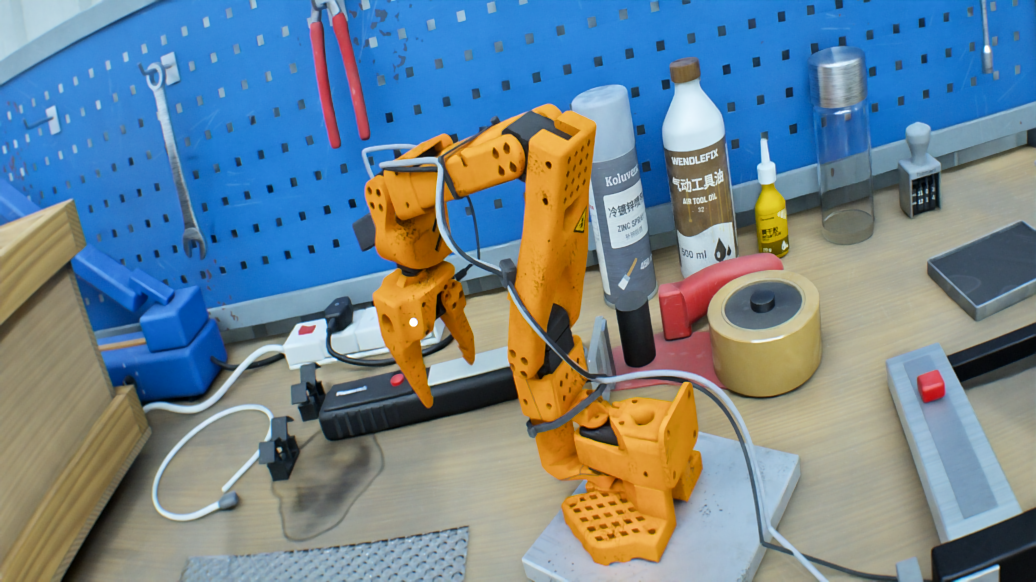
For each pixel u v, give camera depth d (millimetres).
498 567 482
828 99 743
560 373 471
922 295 656
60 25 739
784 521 464
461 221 835
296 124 797
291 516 560
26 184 791
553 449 494
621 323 663
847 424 533
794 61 809
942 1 800
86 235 815
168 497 594
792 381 581
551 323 471
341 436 652
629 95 810
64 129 777
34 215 557
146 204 810
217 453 659
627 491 472
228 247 829
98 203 805
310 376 714
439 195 433
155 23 755
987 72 765
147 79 729
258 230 995
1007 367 527
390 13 773
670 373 470
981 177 835
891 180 1026
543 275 426
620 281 769
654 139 823
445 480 580
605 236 760
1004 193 782
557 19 785
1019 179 801
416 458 614
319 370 787
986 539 338
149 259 828
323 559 509
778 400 583
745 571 415
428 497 564
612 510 467
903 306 650
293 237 830
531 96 804
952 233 740
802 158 838
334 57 781
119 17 744
